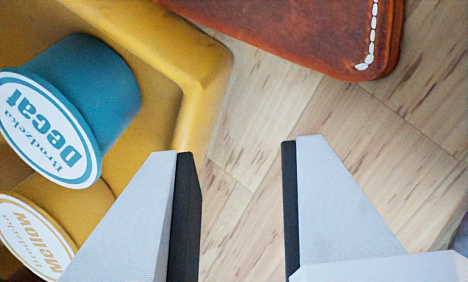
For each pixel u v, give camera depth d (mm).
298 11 253
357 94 267
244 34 270
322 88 273
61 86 291
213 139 318
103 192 360
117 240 110
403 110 260
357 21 244
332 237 105
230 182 327
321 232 106
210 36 287
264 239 337
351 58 253
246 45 280
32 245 360
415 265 95
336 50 254
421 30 240
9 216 356
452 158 261
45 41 327
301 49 261
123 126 309
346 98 270
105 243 110
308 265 97
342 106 273
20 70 290
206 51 282
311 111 282
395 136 268
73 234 347
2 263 462
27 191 350
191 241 118
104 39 307
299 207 111
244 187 325
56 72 294
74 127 290
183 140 295
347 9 243
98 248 109
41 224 344
